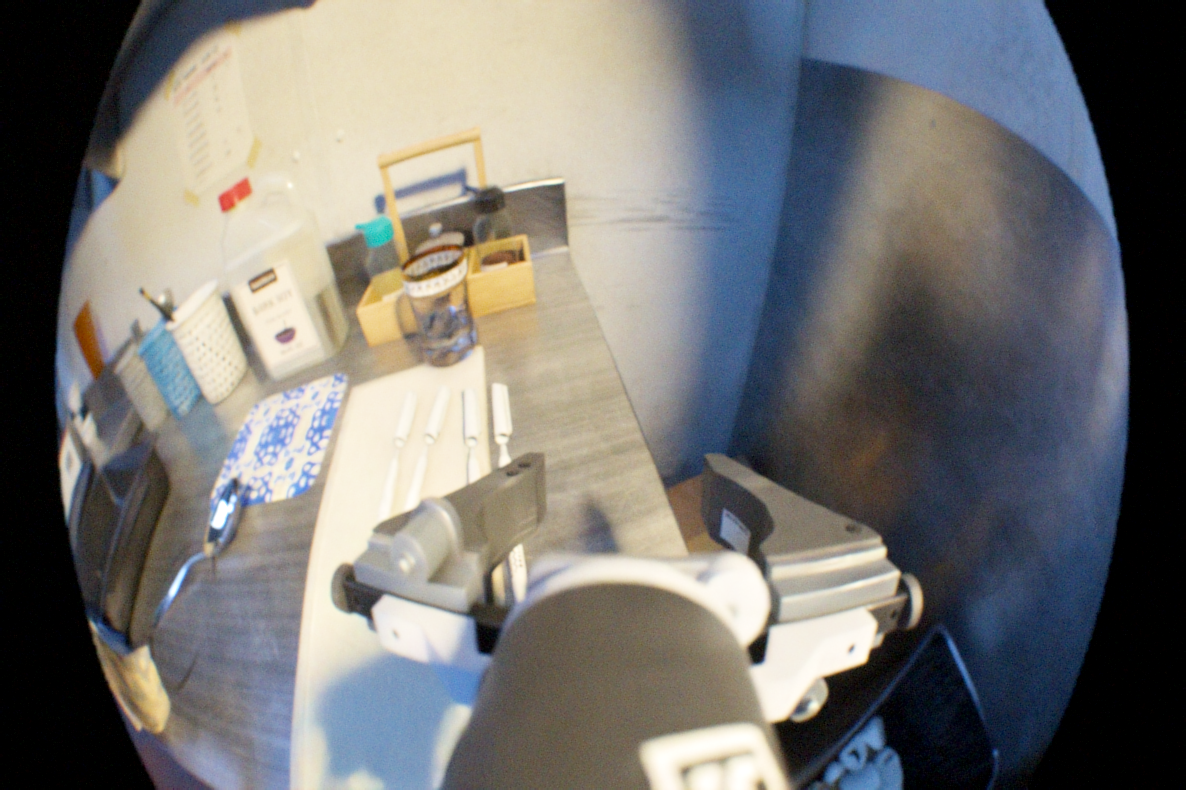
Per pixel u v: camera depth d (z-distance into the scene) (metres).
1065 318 0.132
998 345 0.245
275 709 0.134
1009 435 0.233
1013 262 0.205
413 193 0.468
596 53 0.437
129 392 0.241
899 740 0.345
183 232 0.313
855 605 0.066
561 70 0.439
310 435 0.305
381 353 0.398
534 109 0.460
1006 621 0.204
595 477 0.272
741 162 0.586
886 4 0.278
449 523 0.082
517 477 0.136
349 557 0.218
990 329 0.256
